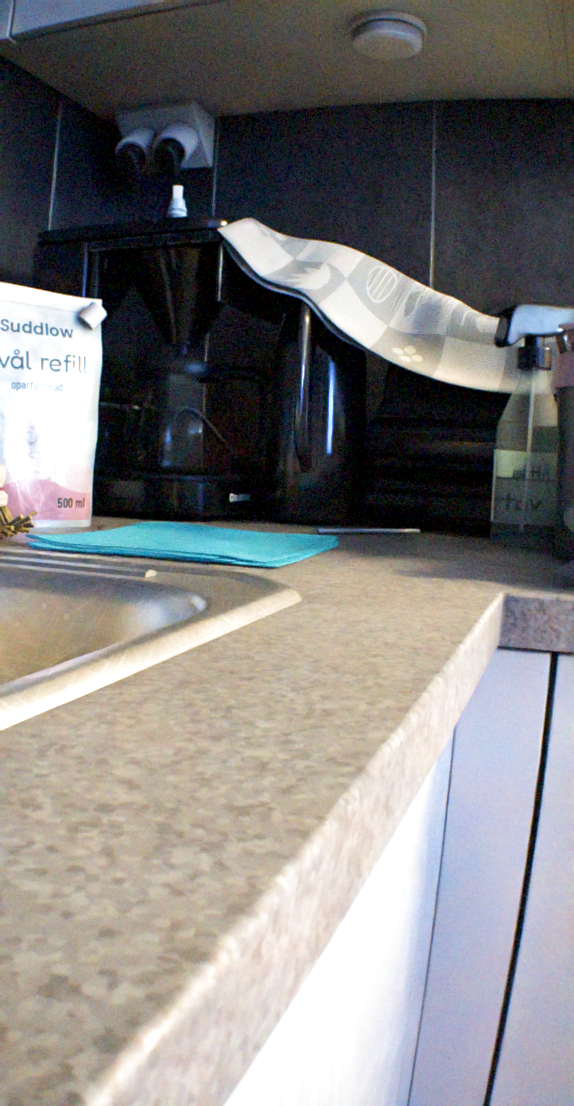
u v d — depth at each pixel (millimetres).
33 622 453
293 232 1130
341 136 1097
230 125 1148
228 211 1159
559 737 486
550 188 1012
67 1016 93
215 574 461
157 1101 92
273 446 899
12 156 985
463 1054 517
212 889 130
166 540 619
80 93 1061
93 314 743
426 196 1066
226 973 111
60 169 1083
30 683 221
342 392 878
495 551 693
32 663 453
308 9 822
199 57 953
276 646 310
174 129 1095
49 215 1074
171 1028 95
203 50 933
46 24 862
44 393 716
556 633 459
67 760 184
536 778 492
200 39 903
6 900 120
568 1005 492
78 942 111
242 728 214
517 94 999
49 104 1039
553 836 490
